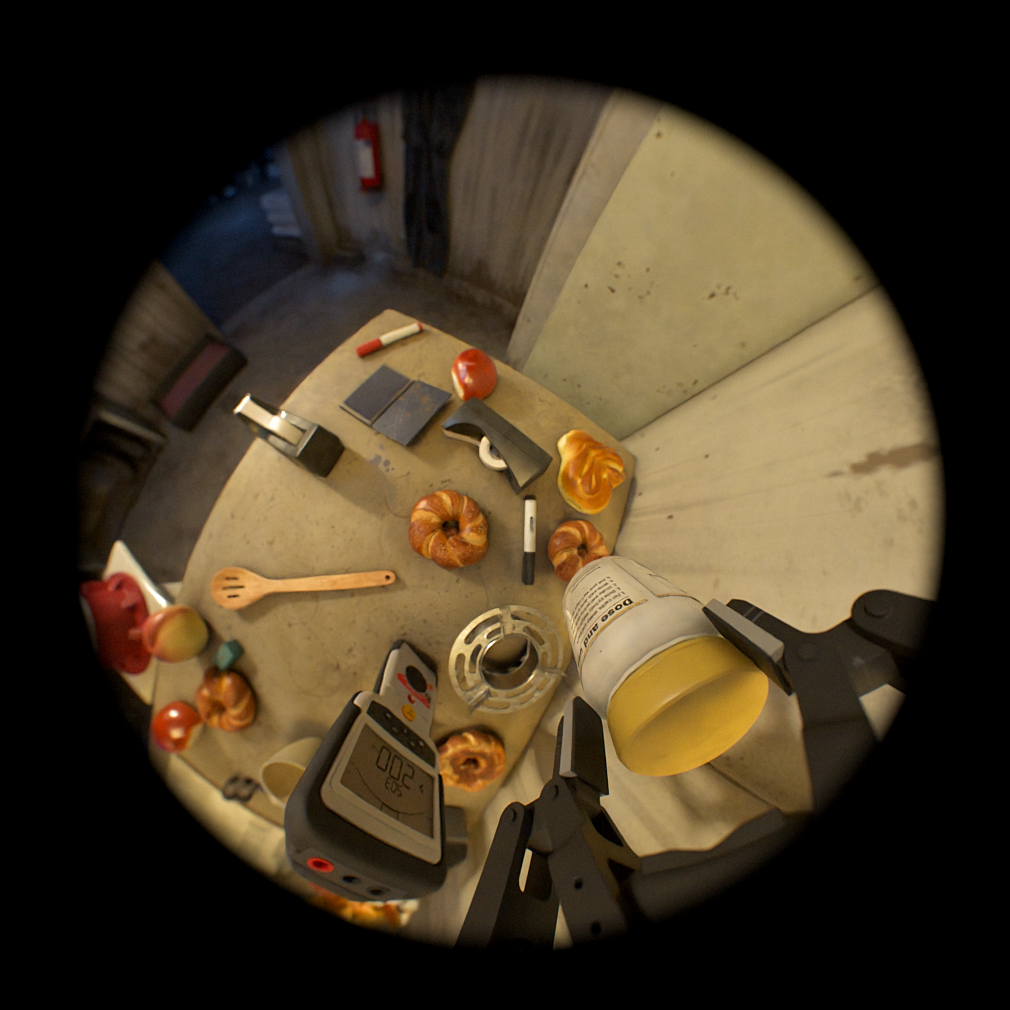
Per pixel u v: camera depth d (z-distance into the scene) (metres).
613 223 0.147
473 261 1.008
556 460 0.353
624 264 0.190
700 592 0.182
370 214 0.734
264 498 0.211
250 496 0.204
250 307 0.764
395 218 0.769
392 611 0.245
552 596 0.311
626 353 0.315
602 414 0.475
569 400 0.486
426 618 0.256
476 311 1.298
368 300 1.063
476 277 1.117
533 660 0.239
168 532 0.500
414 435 0.263
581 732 0.061
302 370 0.876
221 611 0.163
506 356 1.096
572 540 0.297
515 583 0.298
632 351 0.306
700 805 0.065
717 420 0.245
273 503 0.215
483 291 1.209
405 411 0.272
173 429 0.546
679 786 0.087
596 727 0.068
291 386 0.847
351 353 0.278
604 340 0.313
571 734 0.060
